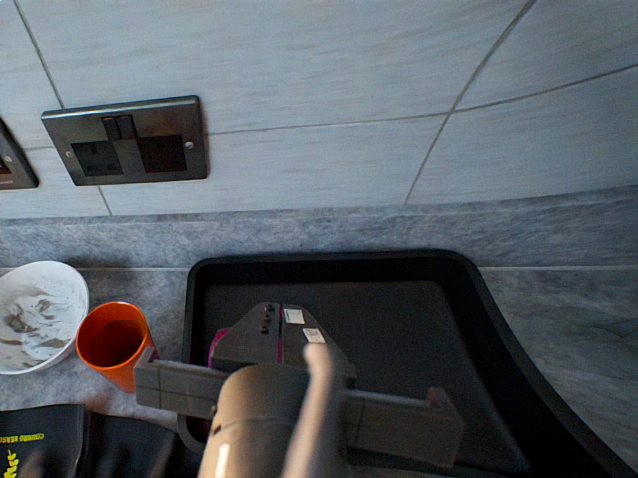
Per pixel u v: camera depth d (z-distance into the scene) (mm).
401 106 298
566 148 323
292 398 153
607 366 368
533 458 329
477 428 348
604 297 399
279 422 141
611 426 347
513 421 338
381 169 350
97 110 329
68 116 337
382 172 353
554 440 316
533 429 326
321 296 447
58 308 506
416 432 168
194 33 273
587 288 405
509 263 419
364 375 389
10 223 486
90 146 364
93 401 432
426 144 323
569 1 255
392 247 420
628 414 351
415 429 167
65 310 502
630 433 345
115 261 518
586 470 305
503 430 344
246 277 463
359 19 254
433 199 371
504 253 407
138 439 397
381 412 169
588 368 368
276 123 325
